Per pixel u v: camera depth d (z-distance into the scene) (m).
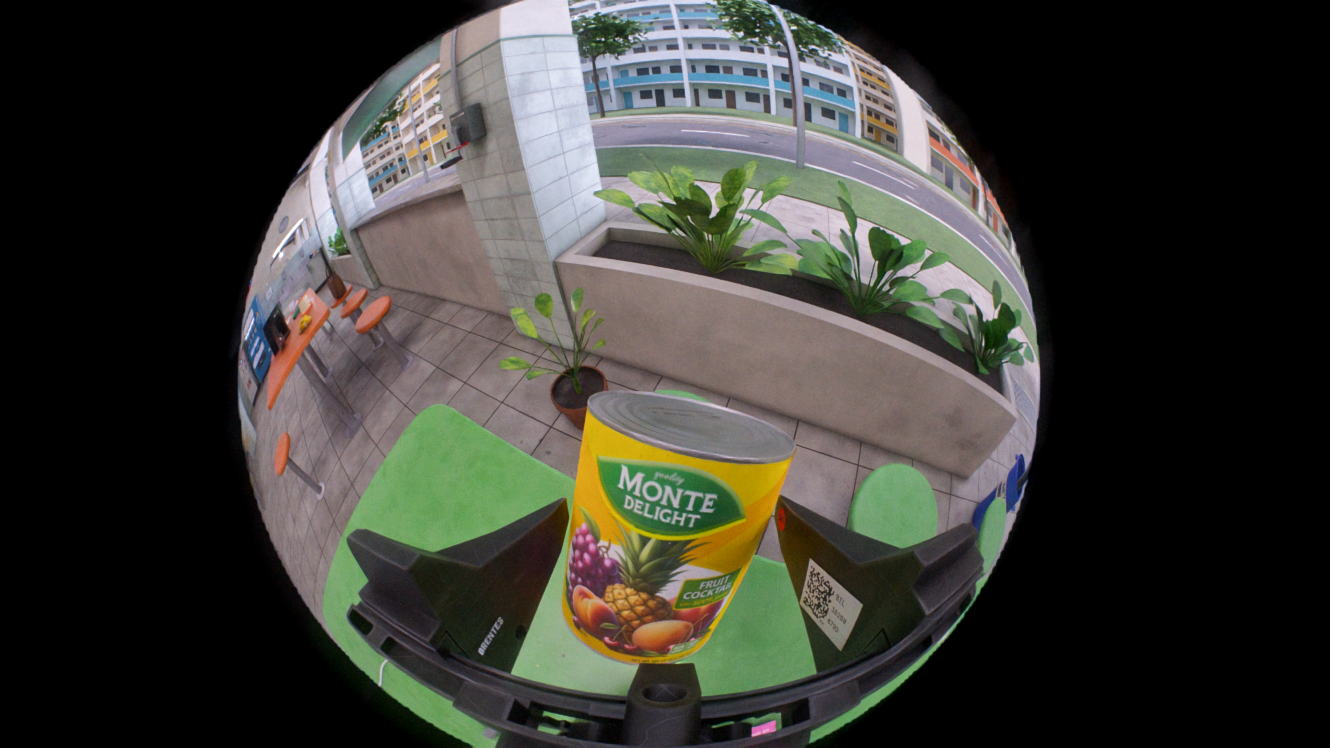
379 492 0.358
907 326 0.888
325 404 1.610
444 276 1.864
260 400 2.097
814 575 0.075
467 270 1.679
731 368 1.189
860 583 0.053
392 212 1.577
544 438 1.287
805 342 0.936
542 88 0.730
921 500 0.511
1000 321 0.459
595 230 1.338
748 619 0.240
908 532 0.476
